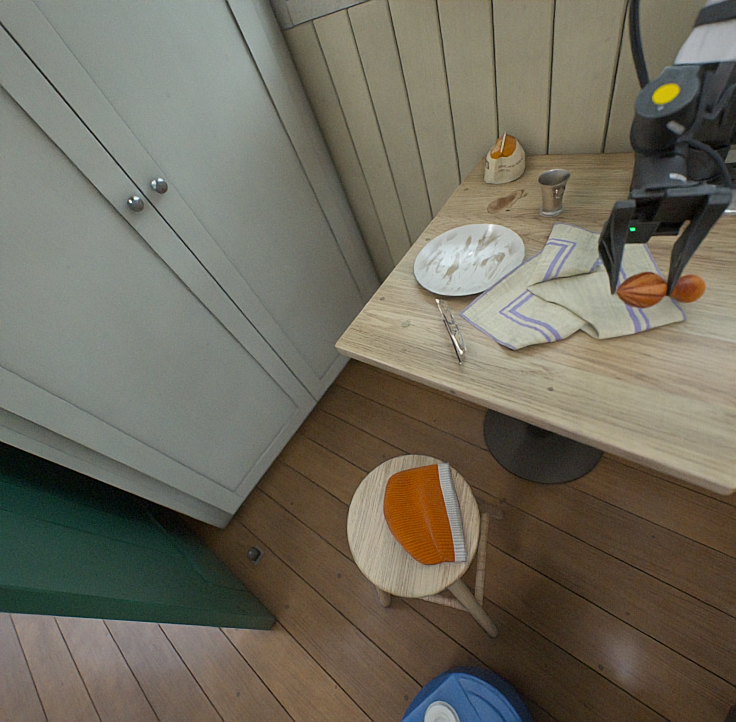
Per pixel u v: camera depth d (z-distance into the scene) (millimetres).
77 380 881
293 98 1116
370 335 721
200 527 1454
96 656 1281
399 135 1079
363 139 1158
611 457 1134
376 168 1219
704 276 565
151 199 883
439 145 1034
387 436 1427
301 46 1031
